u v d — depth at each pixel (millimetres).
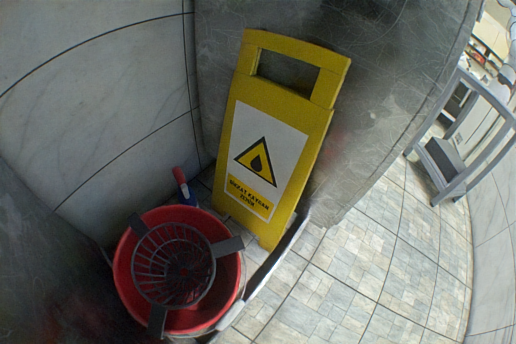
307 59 254
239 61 323
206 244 352
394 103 231
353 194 393
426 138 1331
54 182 263
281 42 261
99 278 277
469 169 555
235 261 358
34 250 126
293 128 333
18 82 111
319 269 590
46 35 117
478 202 751
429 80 173
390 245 659
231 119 411
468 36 95
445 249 640
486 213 626
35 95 156
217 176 558
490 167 557
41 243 154
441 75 160
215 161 847
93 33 197
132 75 330
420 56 162
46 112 193
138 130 430
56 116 217
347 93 273
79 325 115
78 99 247
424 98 193
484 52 1481
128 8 219
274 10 245
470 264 563
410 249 647
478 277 463
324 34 231
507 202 448
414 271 577
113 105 330
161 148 537
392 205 797
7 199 107
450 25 104
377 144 291
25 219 139
